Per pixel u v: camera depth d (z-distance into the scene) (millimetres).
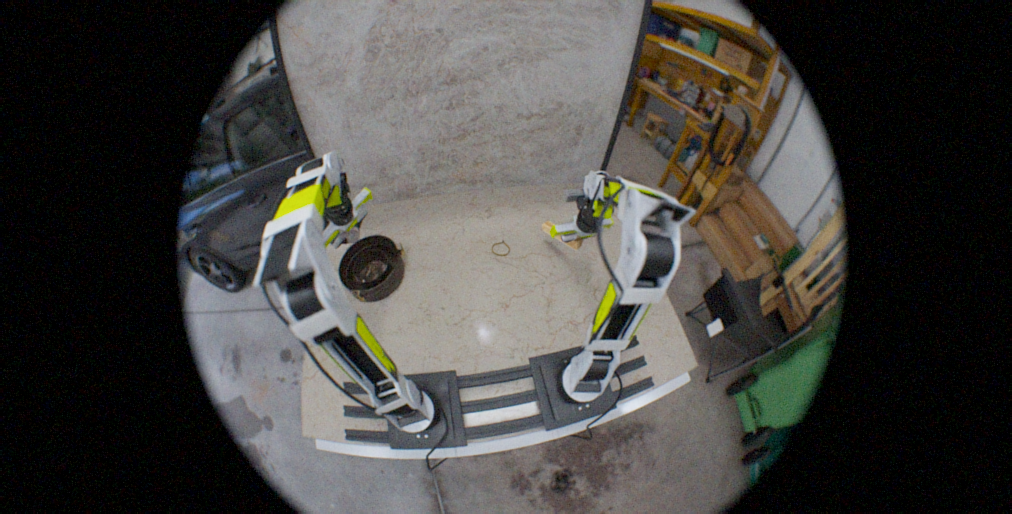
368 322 620
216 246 908
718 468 794
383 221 862
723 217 1980
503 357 596
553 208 947
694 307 1601
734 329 1123
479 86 655
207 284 1288
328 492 667
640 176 2657
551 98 729
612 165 2739
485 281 732
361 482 787
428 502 794
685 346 613
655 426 1086
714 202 1908
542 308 688
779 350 952
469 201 946
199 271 940
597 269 780
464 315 661
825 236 677
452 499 826
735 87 1827
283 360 1133
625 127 3625
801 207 1378
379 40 454
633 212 286
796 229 1484
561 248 826
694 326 1500
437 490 853
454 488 872
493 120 762
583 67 646
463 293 703
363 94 569
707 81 2245
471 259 778
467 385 519
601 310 359
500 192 989
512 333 638
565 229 612
